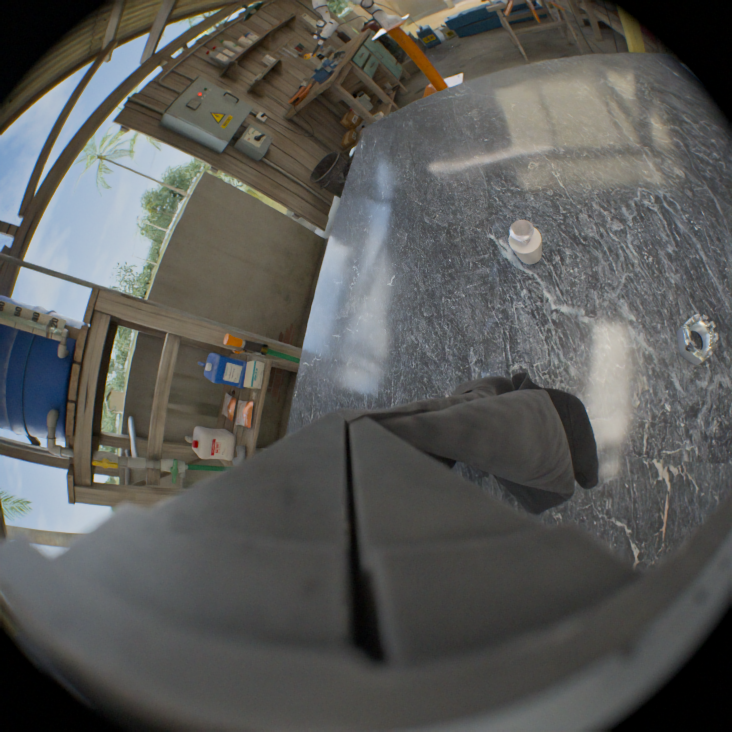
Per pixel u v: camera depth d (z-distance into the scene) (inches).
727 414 4.32
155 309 31.64
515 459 5.70
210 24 37.53
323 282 24.42
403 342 17.22
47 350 22.86
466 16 52.60
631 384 8.25
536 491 9.88
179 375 61.16
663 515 5.69
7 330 17.27
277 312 81.24
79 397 24.37
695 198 5.26
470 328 14.38
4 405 16.61
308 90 62.14
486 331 13.72
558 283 11.35
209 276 64.57
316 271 89.52
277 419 84.22
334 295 22.89
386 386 17.38
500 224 14.03
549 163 11.95
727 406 4.38
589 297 10.16
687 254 6.23
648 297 7.96
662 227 7.18
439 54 76.25
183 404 62.21
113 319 40.60
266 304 78.22
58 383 23.88
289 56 63.57
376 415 3.88
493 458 5.30
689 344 5.76
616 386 8.75
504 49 51.05
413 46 51.51
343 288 22.31
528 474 6.61
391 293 18.73
